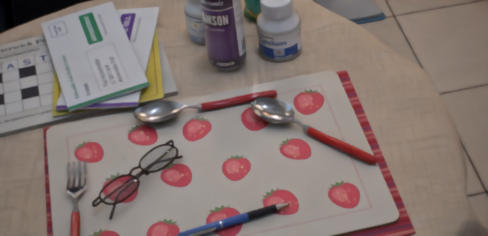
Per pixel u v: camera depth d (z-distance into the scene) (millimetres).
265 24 1288
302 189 1118
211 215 1101
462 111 2361
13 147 1236
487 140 2274
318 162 1150
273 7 1266
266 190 1123
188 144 1196
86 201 1138
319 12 1389
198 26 1338
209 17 1252
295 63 1310
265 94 1241
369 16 2673
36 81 1326
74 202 1125
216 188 1134
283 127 1203
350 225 1069
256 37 1364
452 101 2393
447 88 2433
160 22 1415
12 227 1126
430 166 1134
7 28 1687
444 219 1068
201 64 1329
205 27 1271
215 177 1148
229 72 1310
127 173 1167
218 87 1287
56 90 1299
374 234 1061
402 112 1209
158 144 1202
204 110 1243
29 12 1634
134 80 1282
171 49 1362
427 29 2629
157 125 1229
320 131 1179
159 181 1152
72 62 1334
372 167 1134
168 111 1242
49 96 1298
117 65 1314
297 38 1302
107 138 1220
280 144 1180
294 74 1293
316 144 1174
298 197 1109
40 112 1274
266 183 1132
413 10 2702
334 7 2711
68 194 1149
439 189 1104
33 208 1148
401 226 1066
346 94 1247
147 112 1242
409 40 2599
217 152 1180
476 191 2153
